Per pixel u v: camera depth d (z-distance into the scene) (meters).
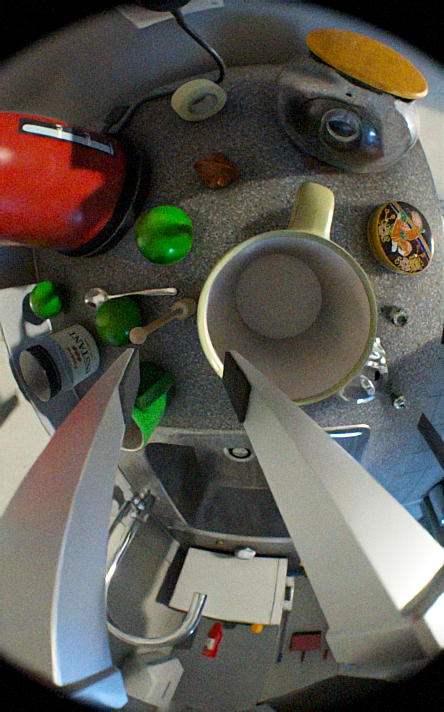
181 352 0.263
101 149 0.111
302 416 0.054
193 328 0.246
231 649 0.314
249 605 0.353
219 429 0.303
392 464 0.266
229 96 0.112
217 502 0.584
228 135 0.142
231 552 0.567
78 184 0.114
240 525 0.499
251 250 0.114
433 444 0.348
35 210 0.098
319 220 0.090
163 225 0.156
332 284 0.147
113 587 0.288
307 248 0.112
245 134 0.138
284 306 0.211
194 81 0.077
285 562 0.480
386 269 0.168
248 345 0.185
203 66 0.083
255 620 0.297
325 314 0.183
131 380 0.074
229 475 0.606
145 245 0.167
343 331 0.134
